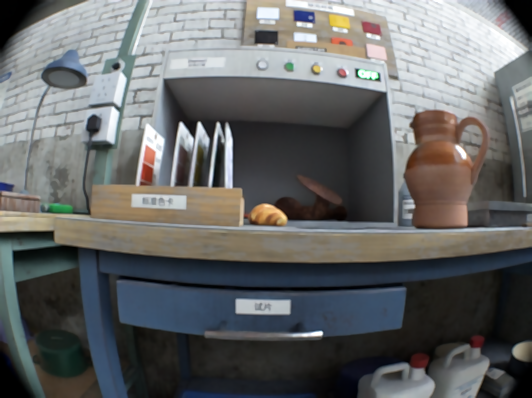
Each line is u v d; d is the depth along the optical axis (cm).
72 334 81.2
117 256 36.8
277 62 67.6
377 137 77.2
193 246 34.5
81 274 36.0
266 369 103.1
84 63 106.0
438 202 47.4
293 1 112.0
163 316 34.8
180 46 109.1
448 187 45.5
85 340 98.4
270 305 35.7
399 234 36.1
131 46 66.3
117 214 40.4
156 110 65.1
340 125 102.7
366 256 35.7
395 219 67.0
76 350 72.1
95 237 33.7
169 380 100.1
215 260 37.7
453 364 58.2
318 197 77.1
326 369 104.4
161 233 34.3
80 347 75.6
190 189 41.3
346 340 105.6
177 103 82.6
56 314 98.0
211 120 102.3
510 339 95.9
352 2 115.9
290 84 71.8
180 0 110.6
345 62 68.8
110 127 60.1
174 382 100.2
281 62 67.7
